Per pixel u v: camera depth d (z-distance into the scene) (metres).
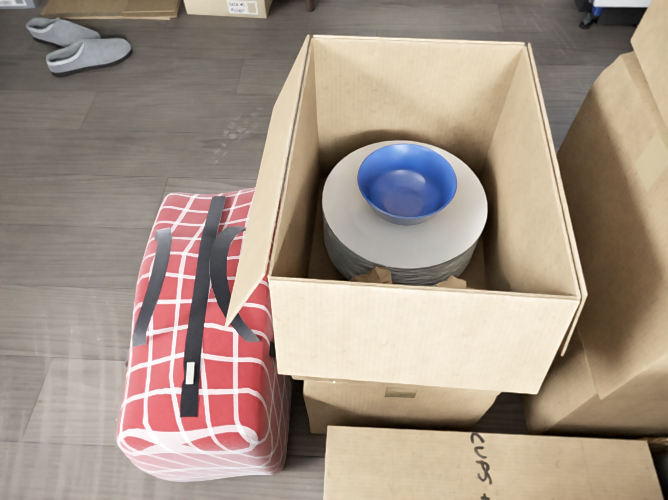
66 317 1.159
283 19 1.816
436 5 1.851
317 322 0.528
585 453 0.780
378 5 1.857
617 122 0.679
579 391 0.778
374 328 0.526
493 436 0.796
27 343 1.124
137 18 1.833
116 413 1.033
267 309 0.816
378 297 0.497
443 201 0.751
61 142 1.481
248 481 0.957
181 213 0.933
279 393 0.837
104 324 1.147
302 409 1.032
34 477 0.967
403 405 0.823
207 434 0.720
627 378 0.653
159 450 0.734
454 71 0.747
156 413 0.727
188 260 0.846
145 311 0.735
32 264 1.242
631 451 0.780
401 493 0.752
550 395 0.889
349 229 0.768
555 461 0.774
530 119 0.657
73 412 1.036
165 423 0.724
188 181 1.387
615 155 0.684
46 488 0.956
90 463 0.980
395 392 0.768
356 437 0.799
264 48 1.721
